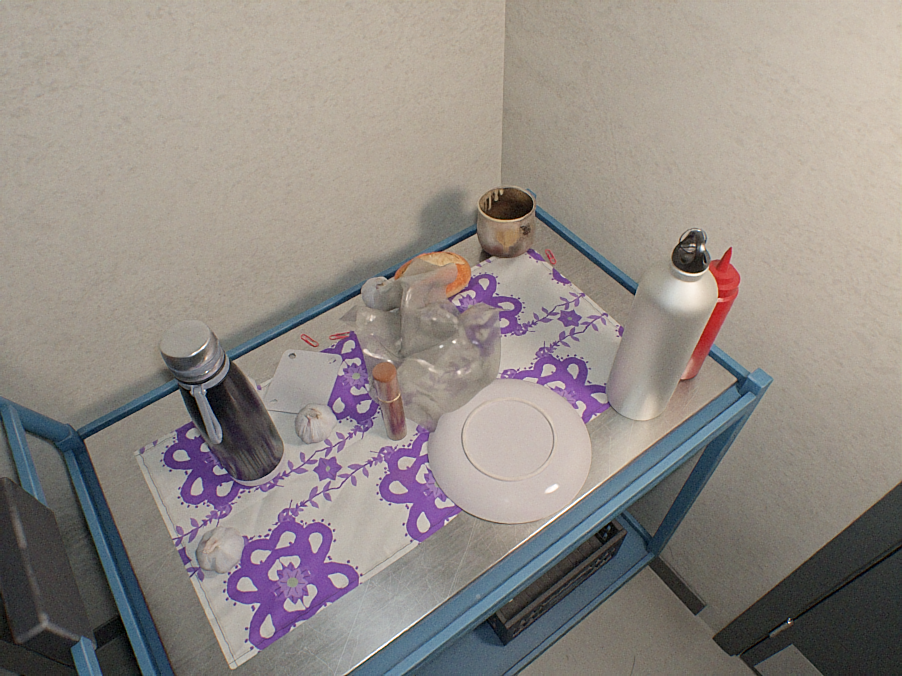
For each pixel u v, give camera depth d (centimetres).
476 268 95.3
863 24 54.0
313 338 87.9
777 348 81.0
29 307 78.0
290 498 72.8
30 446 91.7
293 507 72.1
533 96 97.4
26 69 61.7
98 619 130.4
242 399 62.9
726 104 69.7
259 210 89.7
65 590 56.4
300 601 65.4
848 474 81.1
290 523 70.9
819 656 106.4
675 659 131.5
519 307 90.1
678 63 72.3
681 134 77.1
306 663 61.7
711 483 108.4
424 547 68.8
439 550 68.5
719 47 66.9
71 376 88.3
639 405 75.2
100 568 119.9
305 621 64.2
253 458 68.8
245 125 80.0
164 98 71.8
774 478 93.8
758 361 85.0
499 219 98.8
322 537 69.8
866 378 71.8
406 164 101.0
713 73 69.1
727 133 71.5
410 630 64.0
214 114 76.6
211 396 59.9
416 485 73.3
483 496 70.4
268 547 69.2
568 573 114.4
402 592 65.8
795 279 73.5
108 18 63.2
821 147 62.9
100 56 65.0
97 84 66.6
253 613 64.8
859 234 64.0
